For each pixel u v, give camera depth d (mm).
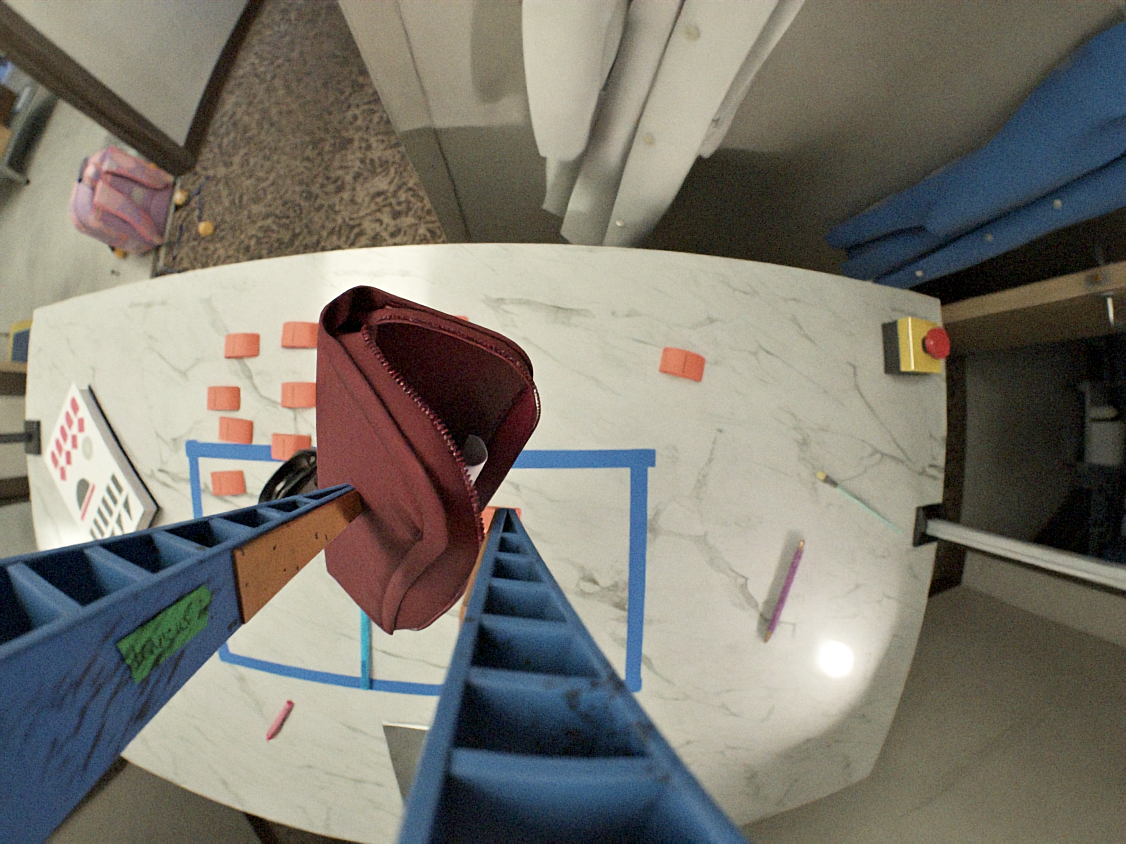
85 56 415
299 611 395
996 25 161
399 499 82
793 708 454
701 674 439
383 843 396
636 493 431
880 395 464
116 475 335
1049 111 192
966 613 1079
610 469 429
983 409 1436
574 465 426
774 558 448
